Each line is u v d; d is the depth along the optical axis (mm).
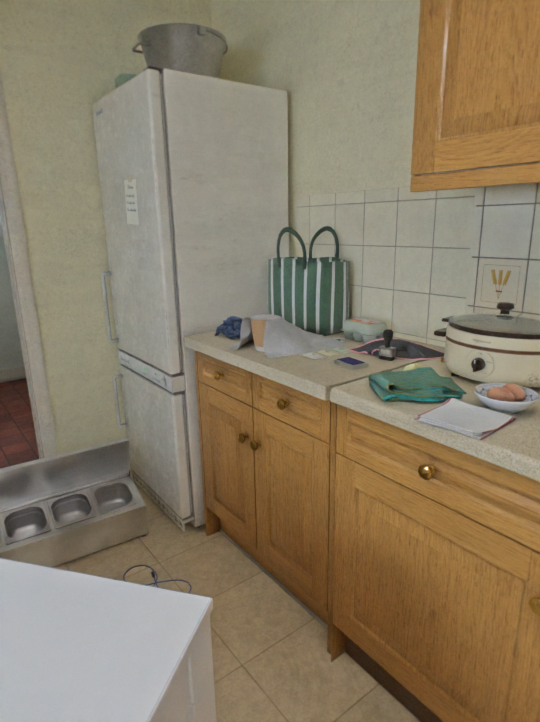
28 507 2031
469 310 1555
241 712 1371
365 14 1681
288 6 1964
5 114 1953
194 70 1815
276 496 1641
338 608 1441
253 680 1466
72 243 2219
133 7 2172
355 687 1438
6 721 578
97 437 2480
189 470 2092
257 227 2034
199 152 1812
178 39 1757
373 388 1240
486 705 1071
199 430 2025
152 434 2208
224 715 1363
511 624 991
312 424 1415
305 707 1381
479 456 952
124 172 1940
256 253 2058
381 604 1288
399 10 1576
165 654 664
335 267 1811
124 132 1873
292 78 2017
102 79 2155
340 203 1915
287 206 2105
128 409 2413
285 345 1623
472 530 1019
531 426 1009
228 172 1901
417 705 1331
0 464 2846
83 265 2267
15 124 1993
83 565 1980
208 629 767
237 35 2253
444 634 1132
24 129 2016
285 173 2064
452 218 1546
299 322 1912
